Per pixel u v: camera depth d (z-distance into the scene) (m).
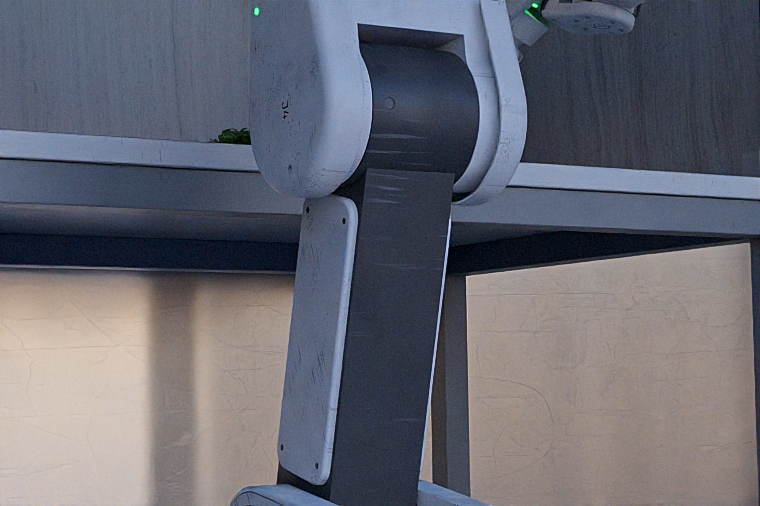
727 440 3.686
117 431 3.019
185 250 2.890
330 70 1.710
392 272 1.794
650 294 3.613
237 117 3.015
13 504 2.920
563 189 2.312
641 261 3.607
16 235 2.752
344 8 1.742
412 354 1.821
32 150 1.951
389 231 1.785
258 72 1.813
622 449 3.549
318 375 1.809
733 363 3.709
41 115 2.845
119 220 2.597
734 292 3.724
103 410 3.009
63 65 2.869
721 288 3.707
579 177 2.312
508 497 3.405
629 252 2.727
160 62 2.953
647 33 2.792
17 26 2.836
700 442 3.650
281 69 1.776
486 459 3.386
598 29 2.410
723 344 3.699
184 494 3.072
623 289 3.579
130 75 2.925
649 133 2.782
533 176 2.276
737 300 3.727
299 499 1.782
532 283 3.469
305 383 1.829
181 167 2.045
